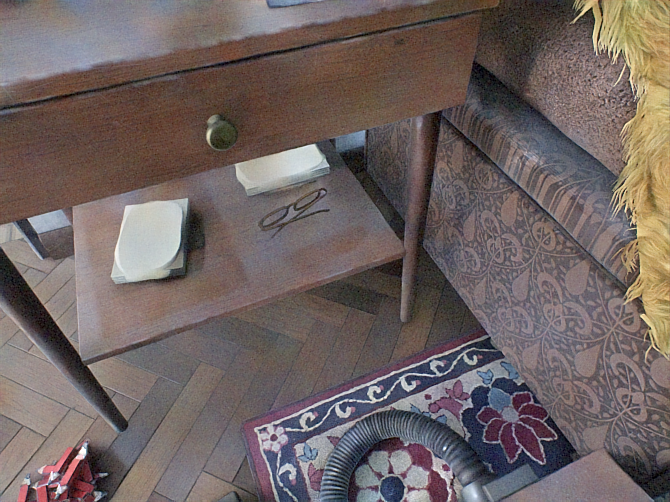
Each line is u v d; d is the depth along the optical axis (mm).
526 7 560
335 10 402
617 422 562
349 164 1139
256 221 776
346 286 932
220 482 690
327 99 448
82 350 618
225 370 815
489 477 557
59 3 427
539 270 613
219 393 785
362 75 445
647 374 497
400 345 839
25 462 716
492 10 599
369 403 761
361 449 675
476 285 778
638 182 400
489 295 749
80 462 668
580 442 643
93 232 767
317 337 854
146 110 387
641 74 418
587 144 512
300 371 809
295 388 788
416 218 664
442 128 730
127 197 825
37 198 403
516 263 655
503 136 601
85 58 351
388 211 1077
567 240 552
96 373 815
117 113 379
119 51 357
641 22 387
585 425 621
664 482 521
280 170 828
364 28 408
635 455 551
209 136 396
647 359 491
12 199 394
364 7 405
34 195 400
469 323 867
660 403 493
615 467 489
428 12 422
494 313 751
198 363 824
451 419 740
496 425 732
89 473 680
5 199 392
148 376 809
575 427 643
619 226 480
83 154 392
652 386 496
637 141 413
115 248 742
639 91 431
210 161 445
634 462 556
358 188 827
